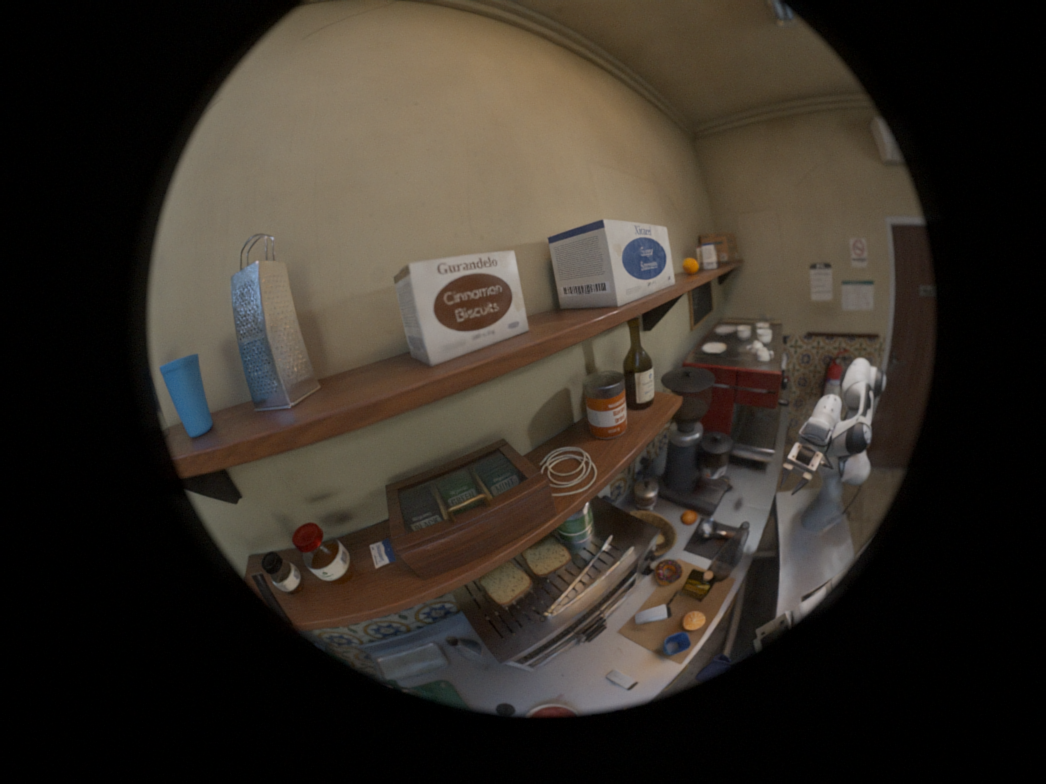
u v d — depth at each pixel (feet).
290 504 0.784
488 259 1.166
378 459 1.228
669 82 3.140
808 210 3.373
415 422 1.400
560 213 2.114
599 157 2.475
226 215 0.592
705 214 4.992
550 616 0.918
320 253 1.043
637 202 2.928
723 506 2.208
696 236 4.388
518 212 1.852
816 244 3.437
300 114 0.775
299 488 0.858
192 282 0.462
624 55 2.538
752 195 4.436
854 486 2.044
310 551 0.539
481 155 1.634
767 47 1.361
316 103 0.825
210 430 0.352
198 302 0.505
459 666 0.730
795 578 0.810
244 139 0.543
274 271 0.671
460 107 1.486
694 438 2.482
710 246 3.257
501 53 1.643
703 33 1.662
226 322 0.659
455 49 1.361
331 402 0.679
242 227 0.689
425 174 1.397
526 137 1.874
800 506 1.724
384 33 0.938
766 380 2.338
